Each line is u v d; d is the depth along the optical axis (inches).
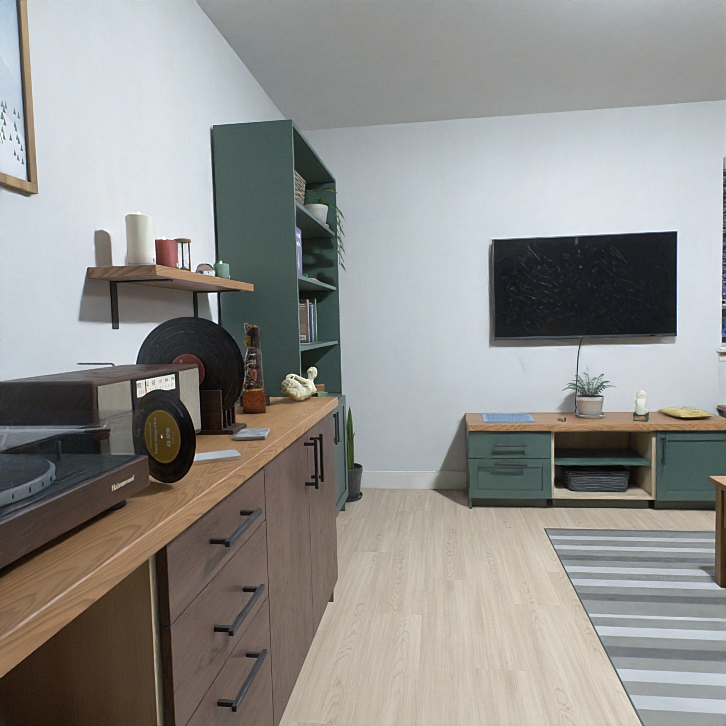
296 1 90.86
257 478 52.81
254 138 93.56
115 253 66.32
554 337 143.17
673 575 96.92
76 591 25.28
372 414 153.07
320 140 150.29
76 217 59.31
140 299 71.66
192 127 87.85
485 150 145.14
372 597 92.37
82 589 25.70
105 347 63.99
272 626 56.50
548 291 142.64
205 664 40.68
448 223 147.43
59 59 57.10
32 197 52.94
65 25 58.13
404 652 76.68
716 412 142.00
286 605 61.59
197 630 39.48
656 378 143.31
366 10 94.00
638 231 141.69
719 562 92.13
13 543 25.67
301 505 68.89
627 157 140.95
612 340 144.08
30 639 22.43
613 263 140.27
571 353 145.55
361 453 154.11
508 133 144.17
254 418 70.07
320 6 92.46
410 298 149.86
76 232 59.26
